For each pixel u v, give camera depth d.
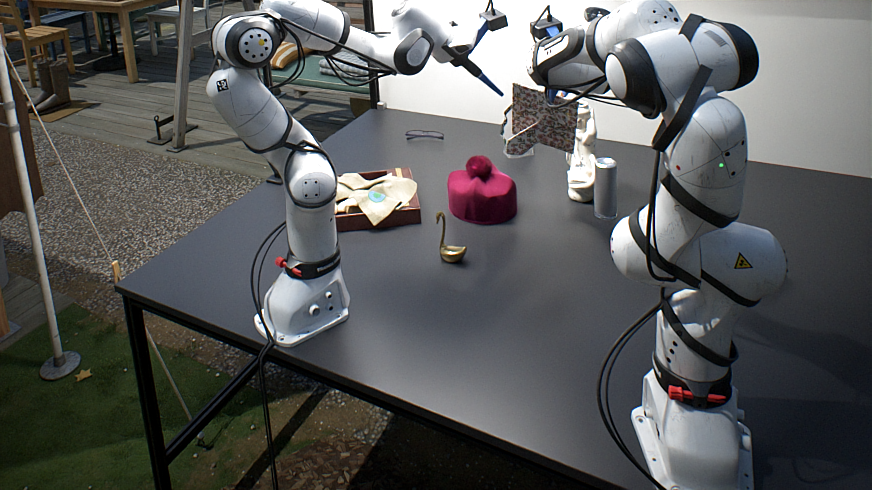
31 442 2.116
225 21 1.376
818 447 1.082
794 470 1.046
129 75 5.782
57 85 5.200
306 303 1.428
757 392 1.197
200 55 6.527
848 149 1.915
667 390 1.078
